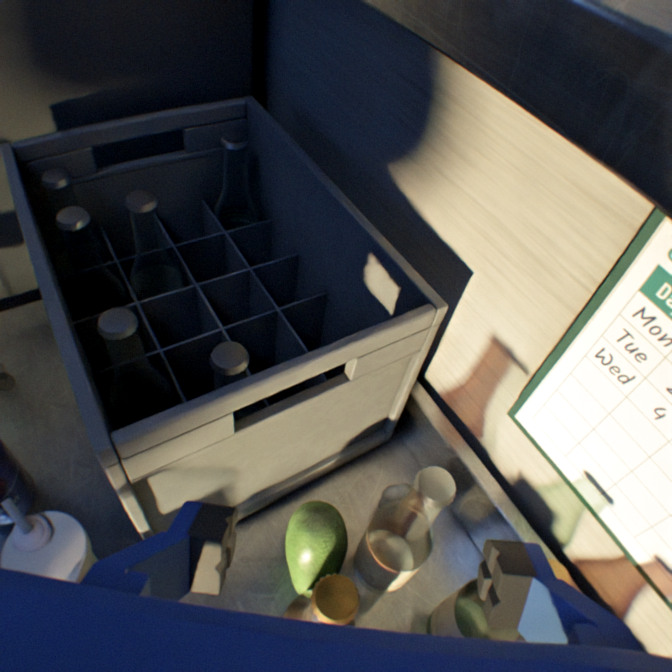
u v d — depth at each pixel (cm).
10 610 8.7
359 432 58.6
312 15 56.8
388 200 56.0
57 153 55.3
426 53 43.9
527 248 41.5
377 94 51.6
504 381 49.3
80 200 60.9
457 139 44.2
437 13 11.5
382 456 63.6
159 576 12.2
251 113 63.7
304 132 67.5
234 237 68.2
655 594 40.9
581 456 40.3
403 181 52.6
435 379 59.7
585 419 38.7
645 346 32.3
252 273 62.6
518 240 42.0
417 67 45.4
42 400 62.4
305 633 9.2
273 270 65.5
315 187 56.0
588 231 36.1
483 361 51.0
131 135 58.6
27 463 57.1
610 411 36.4
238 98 63.6
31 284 73.4
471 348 52.0
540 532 52.1
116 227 66.4
